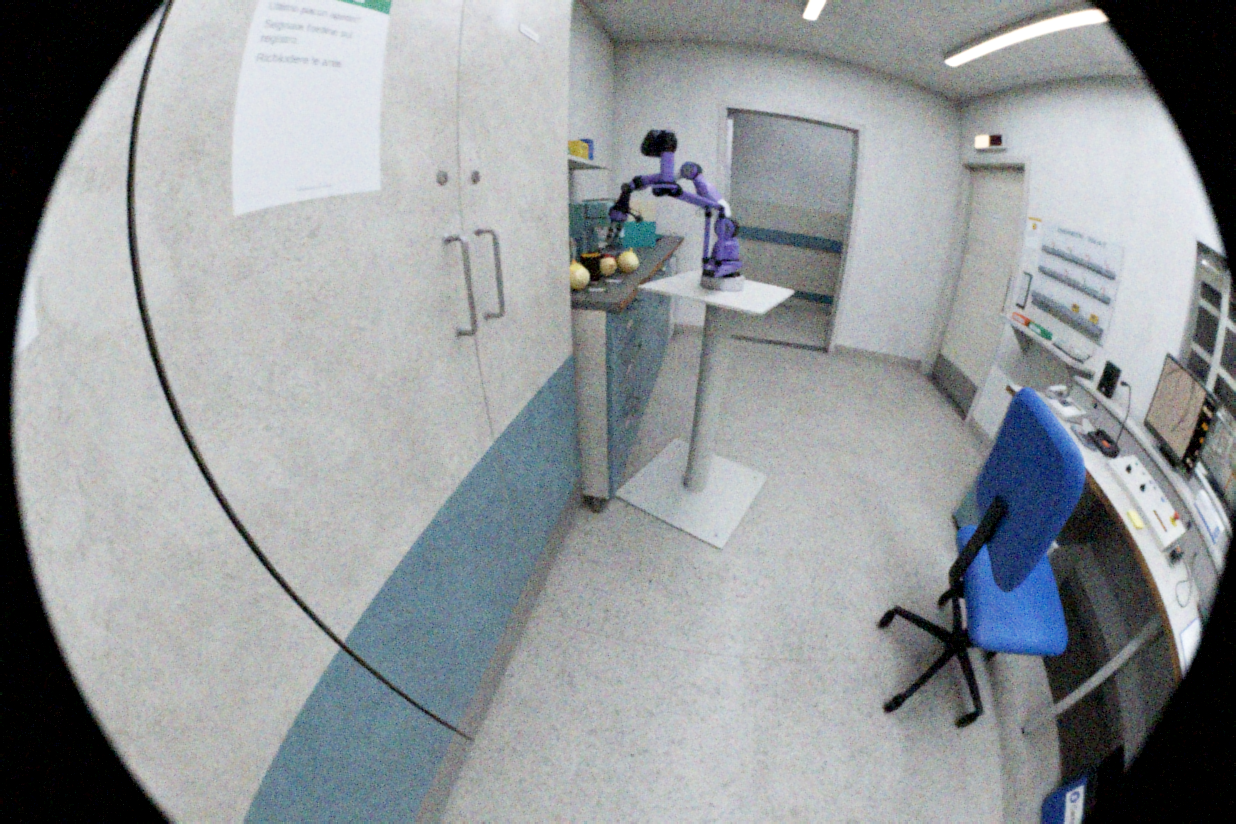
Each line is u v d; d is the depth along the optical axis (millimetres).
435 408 567
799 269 4200
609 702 903
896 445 1999
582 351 1214
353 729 329
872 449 1971
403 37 274
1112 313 714
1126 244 496
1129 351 613
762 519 1552
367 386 416
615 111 2563
